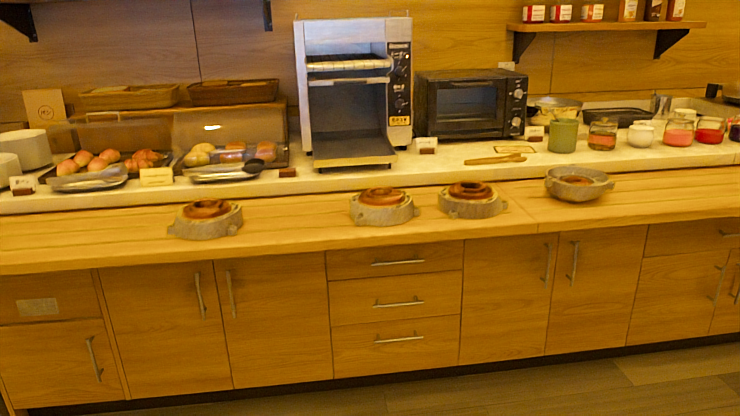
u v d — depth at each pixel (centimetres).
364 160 148.3
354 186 147.9
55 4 177.3
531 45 204.2
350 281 162.1
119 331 158.3
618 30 206.4
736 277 182.1
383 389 184.4
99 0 178.7
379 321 169.7
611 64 211.3
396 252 160.4
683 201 135.3
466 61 203.4
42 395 163.4
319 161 146.5
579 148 168.9
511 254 166.0
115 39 184.1
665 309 183.2
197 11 184.2
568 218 126.8
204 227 119.5
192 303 157.9
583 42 206.4
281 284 159.4
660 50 209.6
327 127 179.1
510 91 174.0
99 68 187.0
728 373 185.3
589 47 207.5
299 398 181.2
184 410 176.7
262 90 177.7
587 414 169.6
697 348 199.6
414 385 185.9
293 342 167.9
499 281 169.3
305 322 165.6
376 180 148.0
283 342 167.4
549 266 164.4
